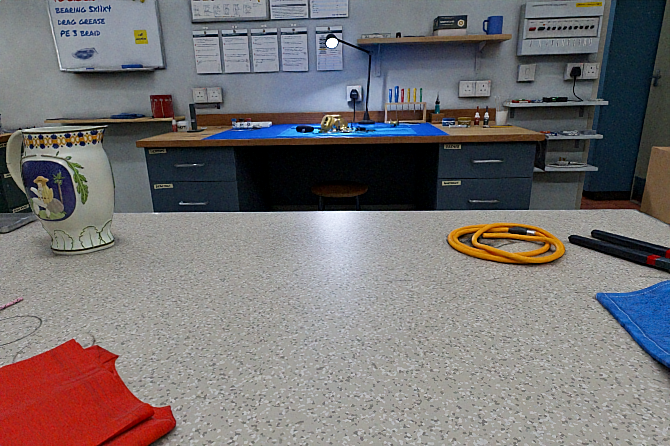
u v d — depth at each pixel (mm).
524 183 1988
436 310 446
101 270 566
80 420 294
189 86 2652
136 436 278
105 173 615
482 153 1959
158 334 415
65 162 577
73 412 301
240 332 414
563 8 2340
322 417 306
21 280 542
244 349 387
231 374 354
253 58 2573
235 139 1974
